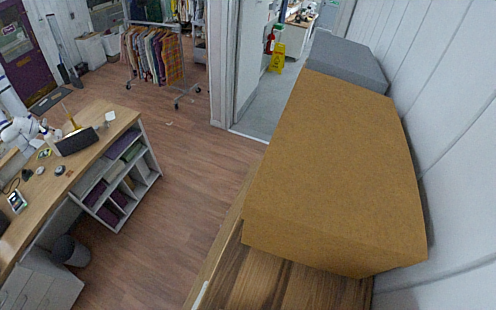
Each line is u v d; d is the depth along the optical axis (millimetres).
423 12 282
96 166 1287
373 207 172
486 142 127
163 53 2429
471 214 126
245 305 209
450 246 137
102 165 1302
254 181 180
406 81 329
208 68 2222
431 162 212
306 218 161
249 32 2068
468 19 159
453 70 192
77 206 1562
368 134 245
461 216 137
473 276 98
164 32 2330
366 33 749
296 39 4186
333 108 274
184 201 1979
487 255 94
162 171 2182
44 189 900
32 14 2008
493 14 116
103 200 1331
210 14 1669
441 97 214
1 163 789
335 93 304
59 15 2531
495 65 120
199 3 4349
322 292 225
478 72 146
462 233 129
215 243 916
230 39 1808
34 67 2489
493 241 93
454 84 188
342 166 203
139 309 1247
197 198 2021
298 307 211
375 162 212
